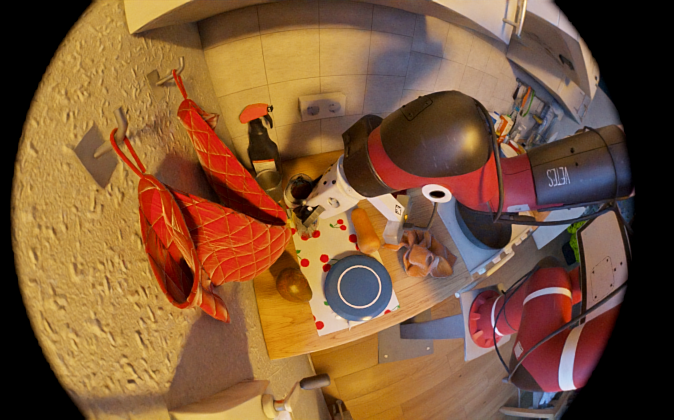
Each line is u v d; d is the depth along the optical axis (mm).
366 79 513
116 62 67
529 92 575
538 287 198
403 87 557
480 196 181
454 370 913
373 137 207
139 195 118
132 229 118
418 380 922
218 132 438
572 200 88
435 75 522
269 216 364
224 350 212
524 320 196
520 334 186
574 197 84
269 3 262
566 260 1169
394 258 506
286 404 137
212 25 262
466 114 118
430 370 951
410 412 779
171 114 203
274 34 340
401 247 522
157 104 164
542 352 103
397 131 168
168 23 120
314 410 548
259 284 470
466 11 118
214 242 225
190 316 172
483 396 699
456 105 122
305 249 523
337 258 509
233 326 275
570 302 114
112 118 87
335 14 323
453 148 133
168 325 128
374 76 508
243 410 107
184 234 138
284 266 498
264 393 150
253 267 322
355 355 1070
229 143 541
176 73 151
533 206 147
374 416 797
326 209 318
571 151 77
